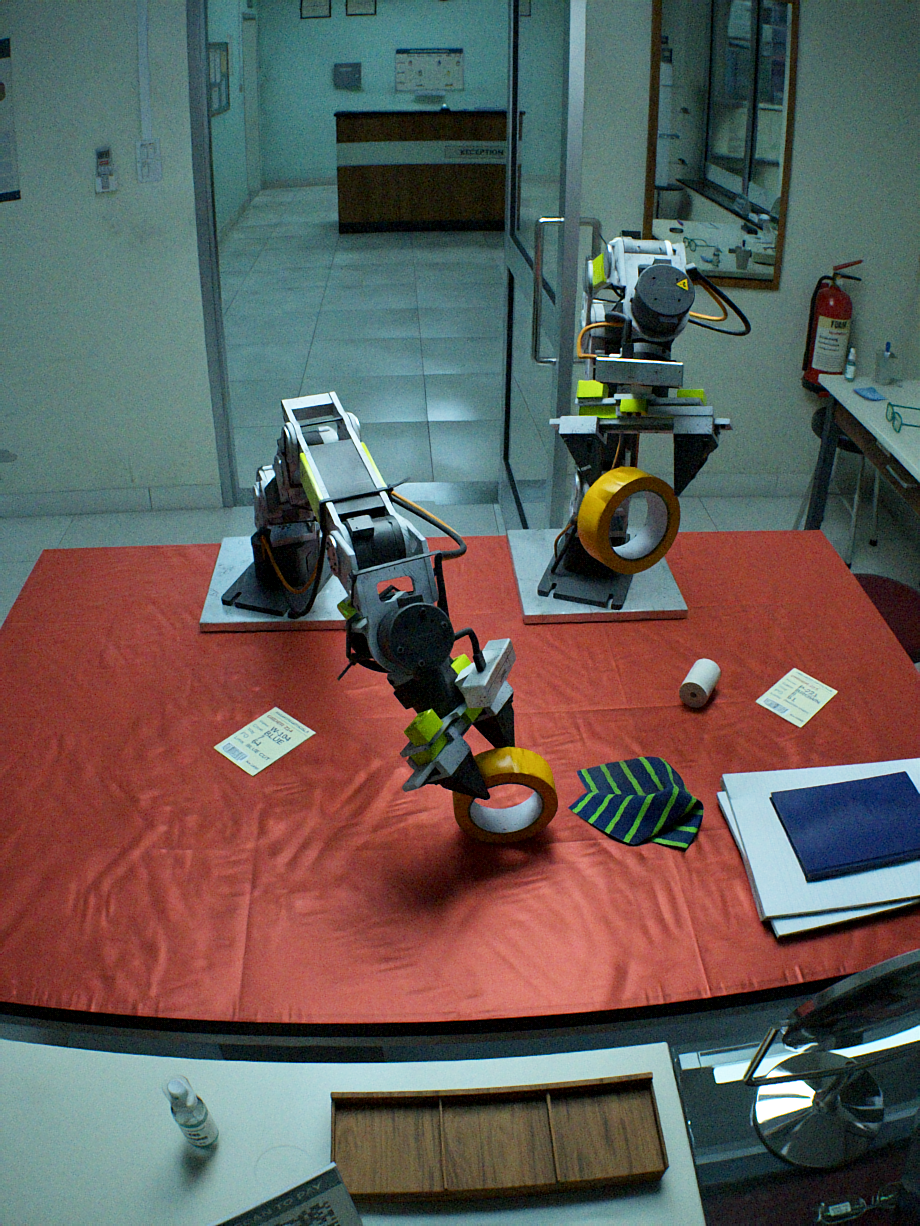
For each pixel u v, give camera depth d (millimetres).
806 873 931
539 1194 618
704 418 961
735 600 1420
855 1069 618
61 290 2996
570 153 1926
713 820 1037
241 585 1400
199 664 1282
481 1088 671
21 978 826
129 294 3031
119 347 3132
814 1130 636
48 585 1447
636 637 1340
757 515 3469
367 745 1150
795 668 1274
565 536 1417
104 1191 599
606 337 1239
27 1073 688
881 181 2919
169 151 2773
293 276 6410
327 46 9163
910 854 931
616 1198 614
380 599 919
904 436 2274
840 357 3122
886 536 3349
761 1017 1458
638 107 2783
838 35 2624
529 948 893
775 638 1335
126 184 2819
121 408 3257
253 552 1391
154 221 2900
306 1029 821
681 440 972
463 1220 602
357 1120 656
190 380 3222
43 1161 614
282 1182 626
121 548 1545
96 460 3360
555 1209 609
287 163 9886
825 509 3521
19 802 1040
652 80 2712
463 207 7573
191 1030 821
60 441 3306
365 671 1274
